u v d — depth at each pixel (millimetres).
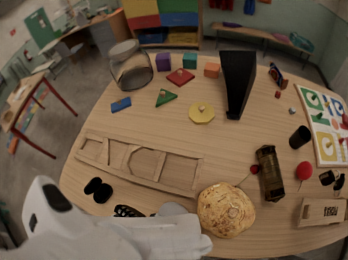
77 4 1504
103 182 343
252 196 288
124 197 320
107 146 377
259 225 249
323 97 389
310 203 207
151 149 367
